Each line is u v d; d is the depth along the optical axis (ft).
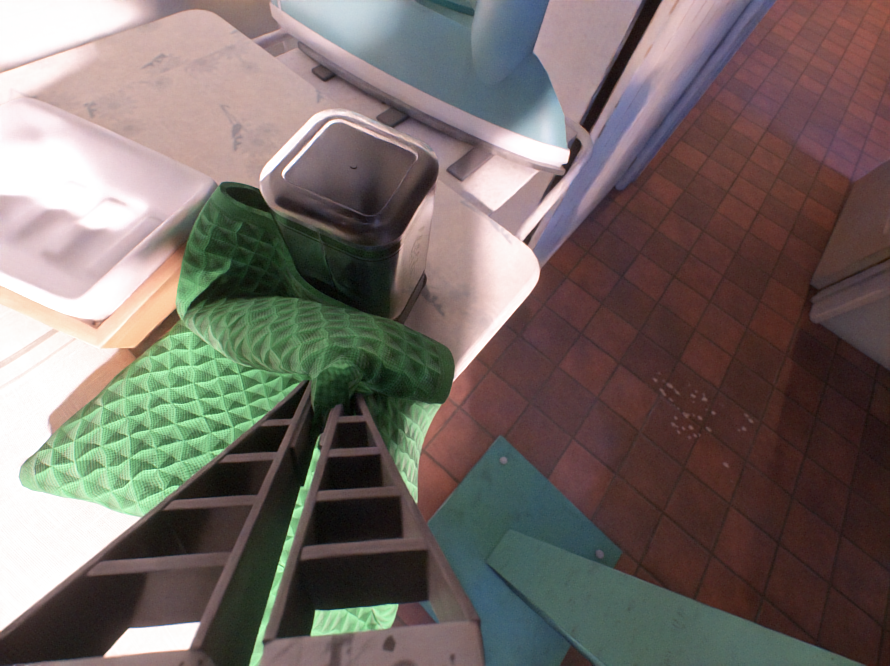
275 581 0.487
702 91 4.060
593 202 4.008
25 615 0.171
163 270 0.550
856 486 3.806
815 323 4.658
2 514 0.496
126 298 0.526
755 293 4.724
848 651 3.156
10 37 1.220
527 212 2.308
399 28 0.890
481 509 3.168
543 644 2.835
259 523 0.221
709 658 1.015
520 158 0.991
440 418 3.481
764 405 4.051
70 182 0.630
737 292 4.686
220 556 0.198
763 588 3.268
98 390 0.573
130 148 0.586
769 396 4.109
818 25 8.464
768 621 3.163
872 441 4.058
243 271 0.594
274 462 0.257
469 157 0.997
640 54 1.393
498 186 0.985
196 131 0.828
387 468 0.257
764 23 8.094
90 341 0.491
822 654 0.824
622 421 3.733
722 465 3.691
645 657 1.177
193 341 0.583
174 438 0.506
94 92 0.833
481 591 2.920
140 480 0.470
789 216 5.463
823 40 8.167
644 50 1.377
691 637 1.101
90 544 0.496
